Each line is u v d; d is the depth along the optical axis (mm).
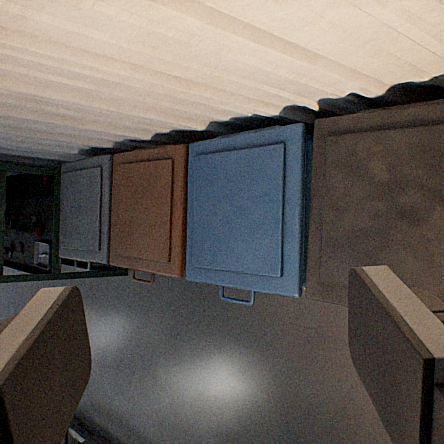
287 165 1054
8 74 927
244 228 1135
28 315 84
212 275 1232
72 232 1823
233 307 2063
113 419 2791
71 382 91
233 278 1174
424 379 64
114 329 2805
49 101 1108
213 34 644
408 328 71
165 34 684
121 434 2722
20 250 2468
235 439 2036
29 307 88
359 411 1600
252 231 1115
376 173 883
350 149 925
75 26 677
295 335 1808
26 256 2445
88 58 784
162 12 581
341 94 975
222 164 1198
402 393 72
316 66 769
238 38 655
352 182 920
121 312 2751
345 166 932
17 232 2549
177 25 668
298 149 1033
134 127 1386
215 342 2144
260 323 1943
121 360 2739
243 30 651
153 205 1421
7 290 4182
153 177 1424
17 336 77
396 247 850
